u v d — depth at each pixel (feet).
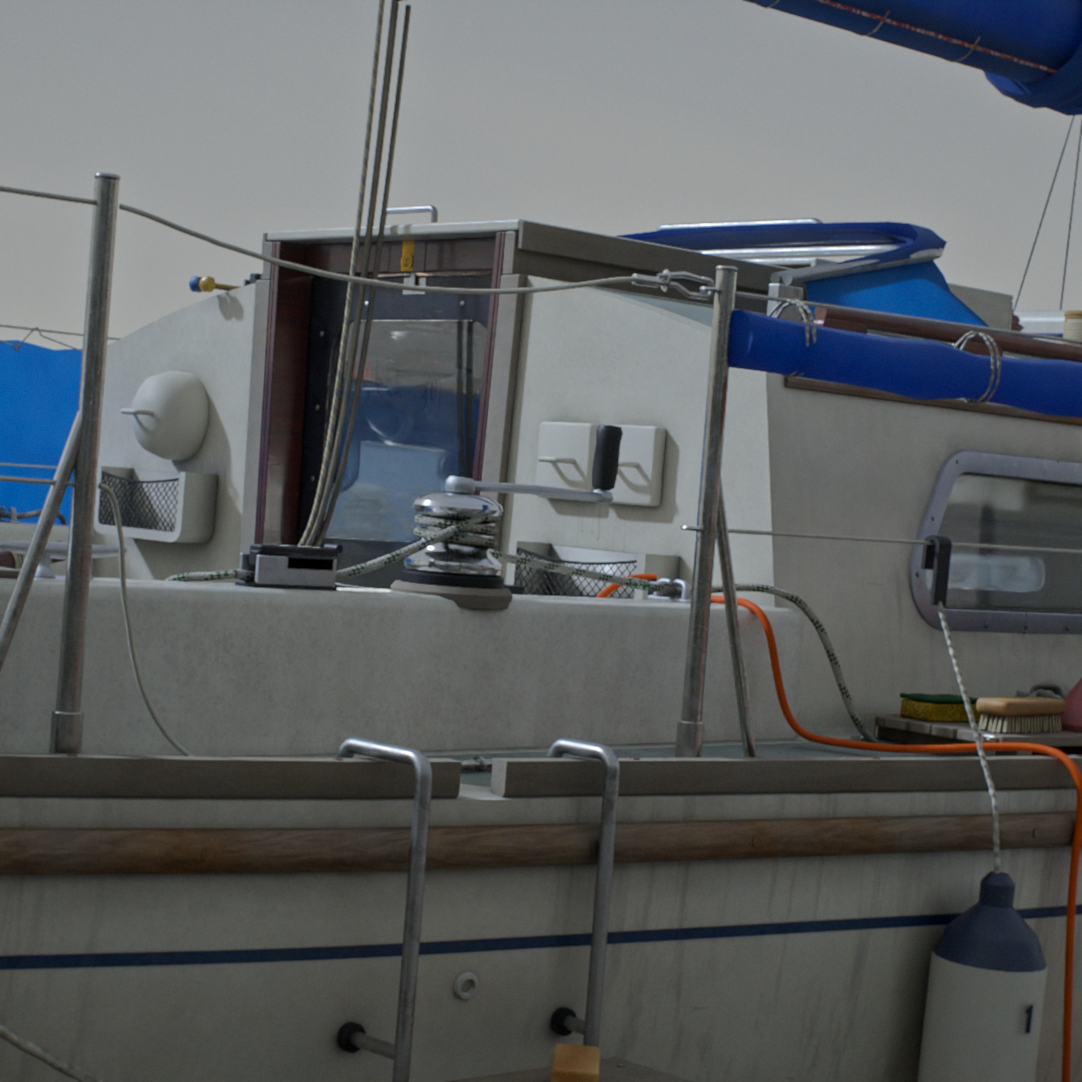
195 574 9.249
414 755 8.347
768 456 11.362
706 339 11.690
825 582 11.556
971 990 9.837
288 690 9.189
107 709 8.689
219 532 14.597
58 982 7.967
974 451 12.424
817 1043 9.916
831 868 9.787
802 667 11.385
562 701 10.156
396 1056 8.338
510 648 9.938
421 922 8.670
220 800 8.202
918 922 10.103
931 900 10.134
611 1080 8.636
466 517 9.823
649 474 11.827
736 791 9.498
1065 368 10.688
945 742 11.199
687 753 9.577
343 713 9.375
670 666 10.579
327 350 14.235
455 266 13.304
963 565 12.342
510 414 12.675
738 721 10.898
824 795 9.736
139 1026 8.149
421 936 8.679
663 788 9.280
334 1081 8.611
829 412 11.692
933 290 13.628
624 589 11.678
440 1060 8.845
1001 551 12.570
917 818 9.989
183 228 8.274
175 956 8.161
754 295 9.678
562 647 10.135
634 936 9.238
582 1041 9.203
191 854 8.068
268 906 8.320
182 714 8.881
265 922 8.320
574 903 9.055
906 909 10.056
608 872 8.948
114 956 8.048
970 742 11.081
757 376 11.435
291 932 8.380
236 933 8.268
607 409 12.170
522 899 8.914
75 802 7.929
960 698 11.405
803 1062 9.901
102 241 8.079
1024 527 12.725
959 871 10.210
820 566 11.542
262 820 8.280
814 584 11.499
